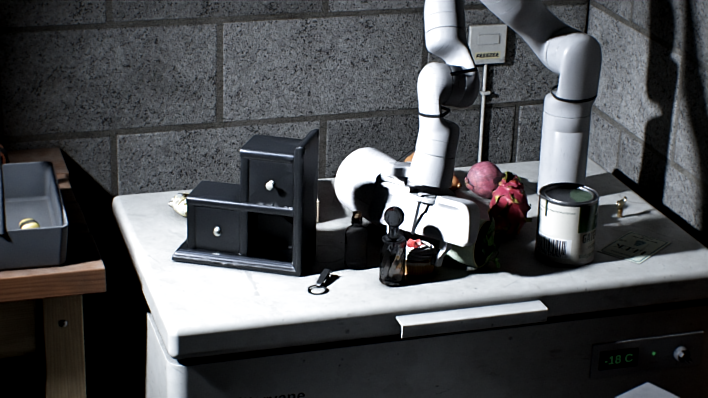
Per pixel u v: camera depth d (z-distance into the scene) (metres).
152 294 2.558
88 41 3.044
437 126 2.567
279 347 2.492
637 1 3.132
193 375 2.462
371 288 2.579
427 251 2.620
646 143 3.151
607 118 3.313
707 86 2.895
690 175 2.988
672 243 2.800
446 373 2.608
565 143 2.932
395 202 2.637
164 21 3.078
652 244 2.784
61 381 2.652
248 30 3.137
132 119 3.131
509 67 3.348
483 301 2.575
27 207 2.777
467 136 3.378
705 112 2.910
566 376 2.687
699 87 2.924
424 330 2.518
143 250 2.700
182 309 2.482
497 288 2.594
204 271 2.624
